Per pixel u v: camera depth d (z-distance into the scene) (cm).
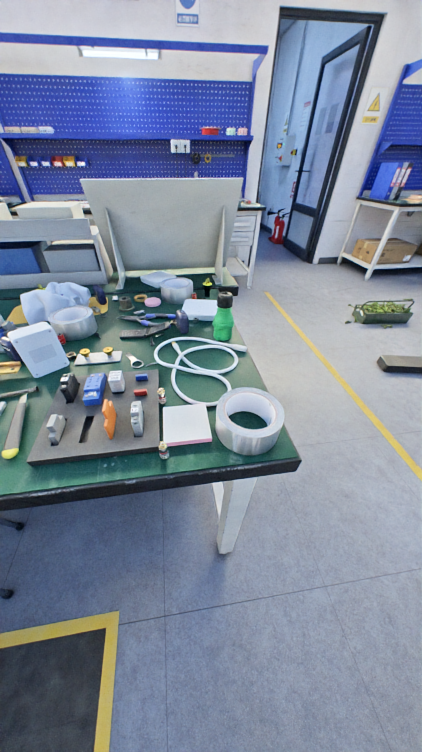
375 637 76.4
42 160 239.5
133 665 72.2
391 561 91.0
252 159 268.4
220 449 38.0
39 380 50.0
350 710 66.2
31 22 193.8
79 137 220.7
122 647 74.9
